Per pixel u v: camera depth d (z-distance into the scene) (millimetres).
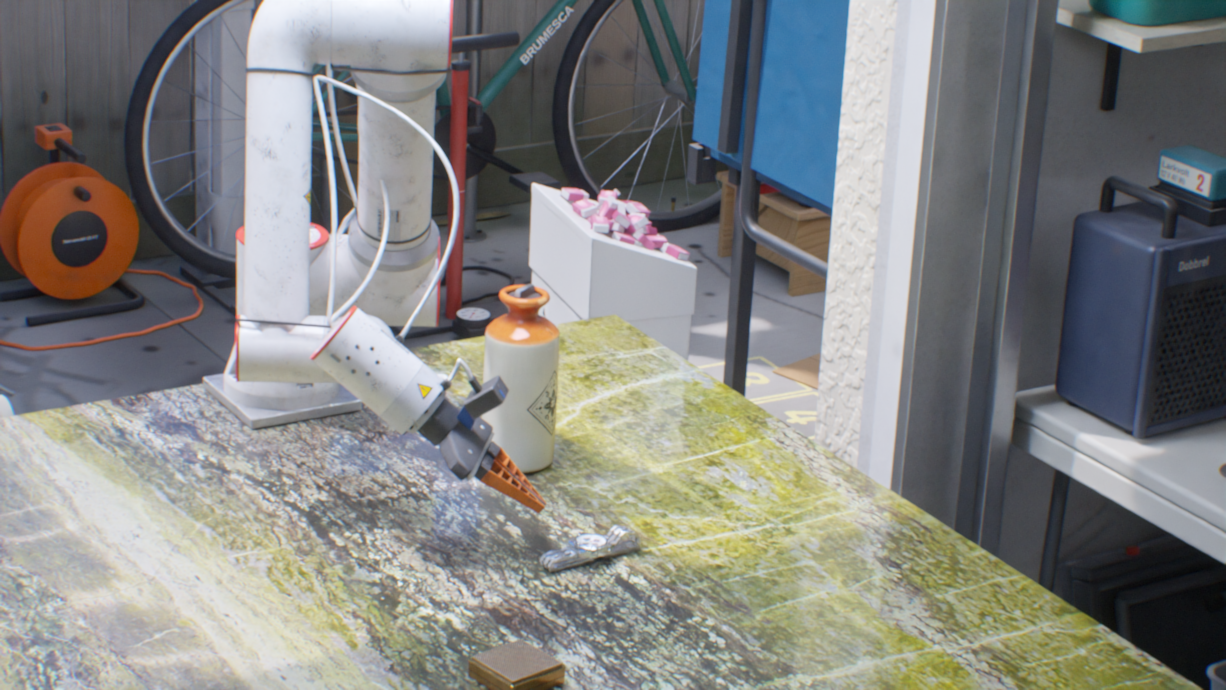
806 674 3031
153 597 3122
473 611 3130
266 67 3276
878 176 3743
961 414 3825
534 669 2961
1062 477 3816
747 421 3676
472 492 3425
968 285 3750
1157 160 3865
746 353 4797
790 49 4409
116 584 3147
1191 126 3879
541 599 3166
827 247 6239
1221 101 3894
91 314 5896
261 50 3277
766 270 6387
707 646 3080
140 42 6076
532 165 6717
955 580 3266
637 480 3483
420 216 3503
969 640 3126
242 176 5932
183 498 3367
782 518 3401
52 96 6006
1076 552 4045
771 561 3288
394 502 3387
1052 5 3522
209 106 6073
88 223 5860
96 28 6008
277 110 3274
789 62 4416
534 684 2953
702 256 6453
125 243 5927
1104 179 3822
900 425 3772
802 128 4408
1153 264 3576
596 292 4863
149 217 5848
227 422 3586
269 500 3374
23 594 3113
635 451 3566
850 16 3740
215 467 3455
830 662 3060
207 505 3352
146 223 6208
